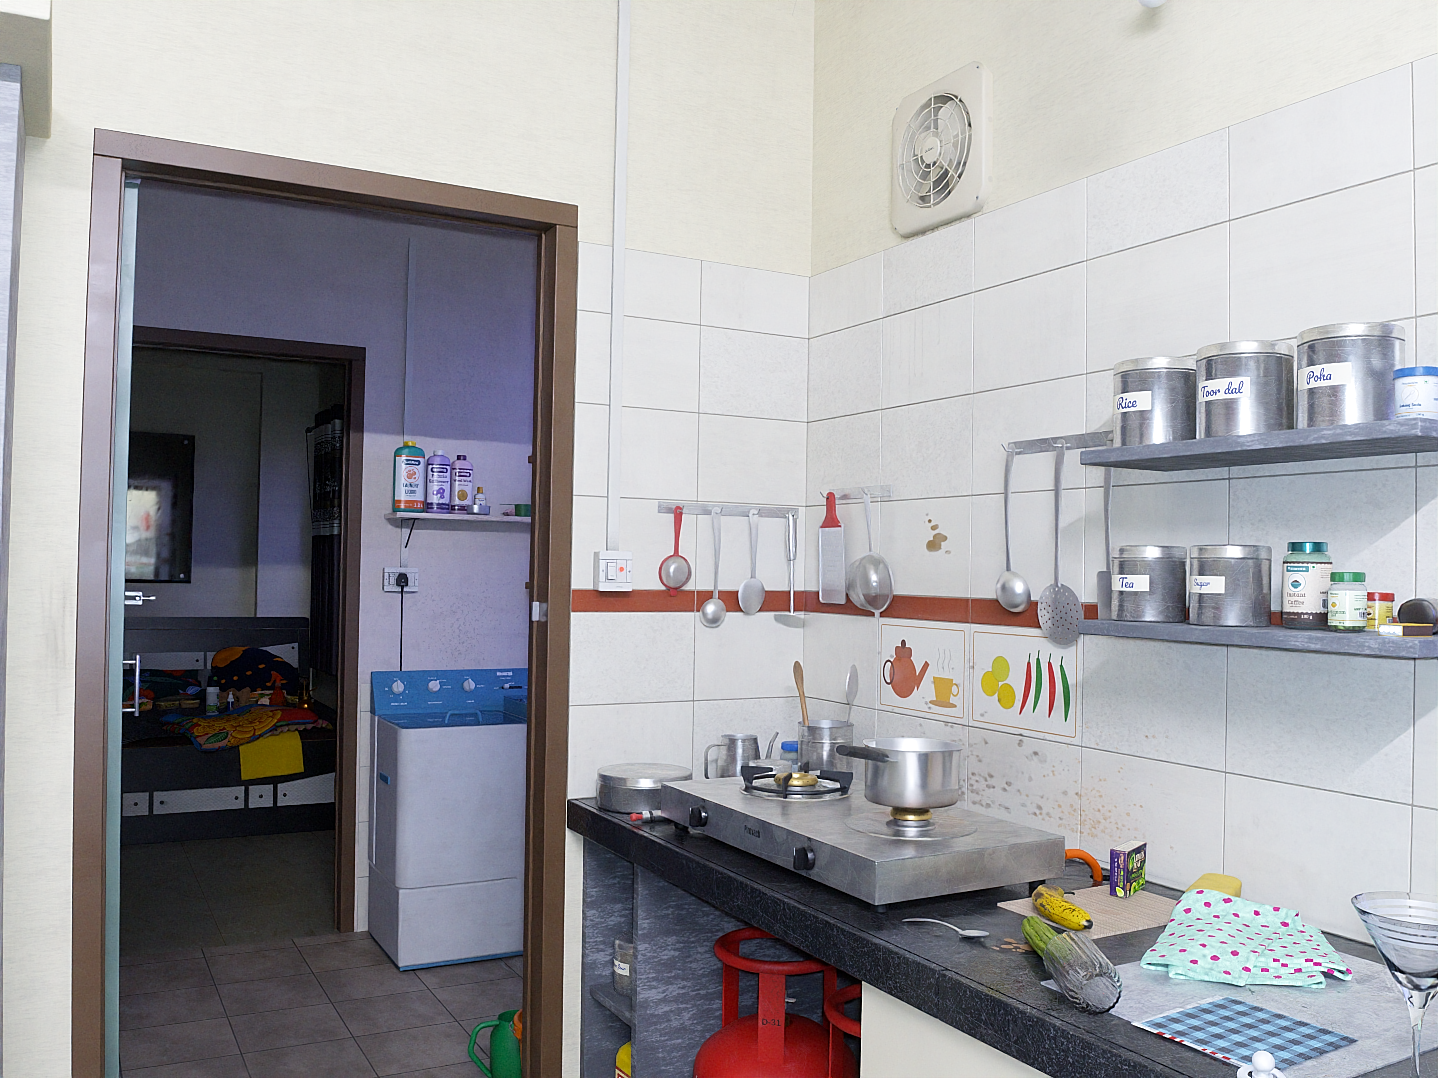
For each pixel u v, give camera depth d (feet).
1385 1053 4.069
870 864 5.742
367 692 14.395
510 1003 12.069
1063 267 7.128
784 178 9.455
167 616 25.153
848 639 8.953
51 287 6.993
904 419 8.430
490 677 14.756
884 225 8.726
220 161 7.443
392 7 7.977
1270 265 5.881
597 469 8.643
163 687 22.842
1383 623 4.826
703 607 8.964
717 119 9.169
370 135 7.905
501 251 15.265
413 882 12.870
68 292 7.037
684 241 9.025
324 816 19.717
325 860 17.749
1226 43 6.153
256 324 13.832
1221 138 6.146
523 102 8.420
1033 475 7.304
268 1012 11.611
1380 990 4.707
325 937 14.039
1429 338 5.170
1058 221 7.162
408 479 14.321
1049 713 7.132
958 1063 4.926
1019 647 7.370
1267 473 5.876
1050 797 7.107
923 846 6.020
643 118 8.869
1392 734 5.275
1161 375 5.856
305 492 26.247
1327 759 5.550
